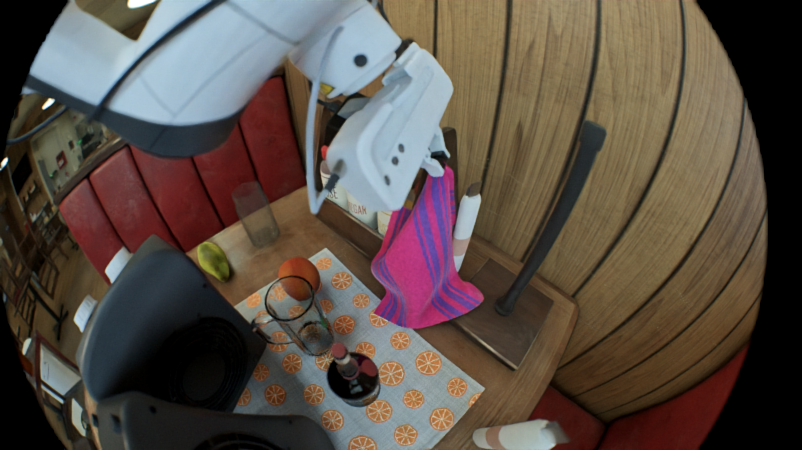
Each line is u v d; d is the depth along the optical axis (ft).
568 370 1.456
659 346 0.671
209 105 0.305
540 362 0.968
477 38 0.963
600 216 0.921
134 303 0.391
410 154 0.711
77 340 2.086
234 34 0.222
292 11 0.241
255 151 2.882
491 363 1.014
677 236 0.530
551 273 1.327
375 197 0.656
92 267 4.150
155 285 0.468
